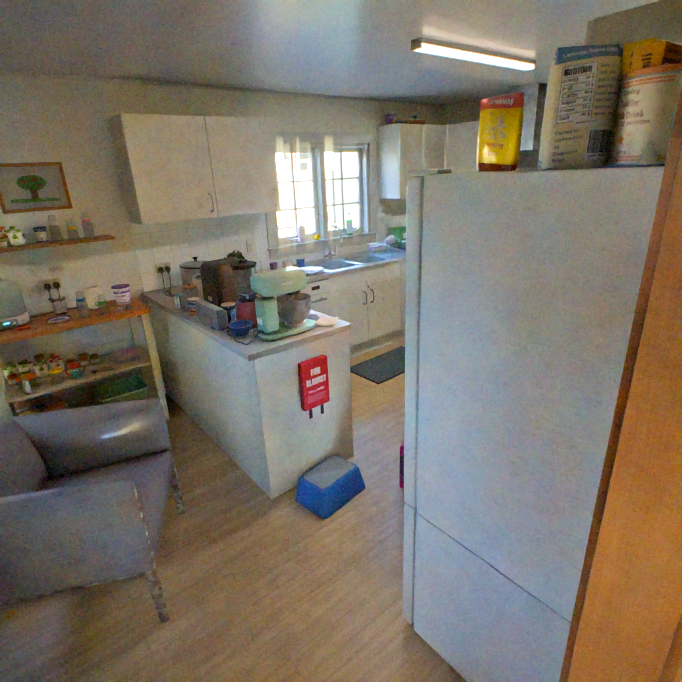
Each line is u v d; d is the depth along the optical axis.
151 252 3.485
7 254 2.931
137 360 3.276
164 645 1.772
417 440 1.451
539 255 0.958
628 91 0.870
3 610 1.951
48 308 3.154
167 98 3.286
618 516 0.680
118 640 1.800
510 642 1.339
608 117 0.912
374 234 4.888
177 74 3.006
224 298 2.817
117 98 3.091
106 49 2.365
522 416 1.098
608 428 0.938
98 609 1.934
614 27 1.358
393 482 2.631
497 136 1.099
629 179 0.793
